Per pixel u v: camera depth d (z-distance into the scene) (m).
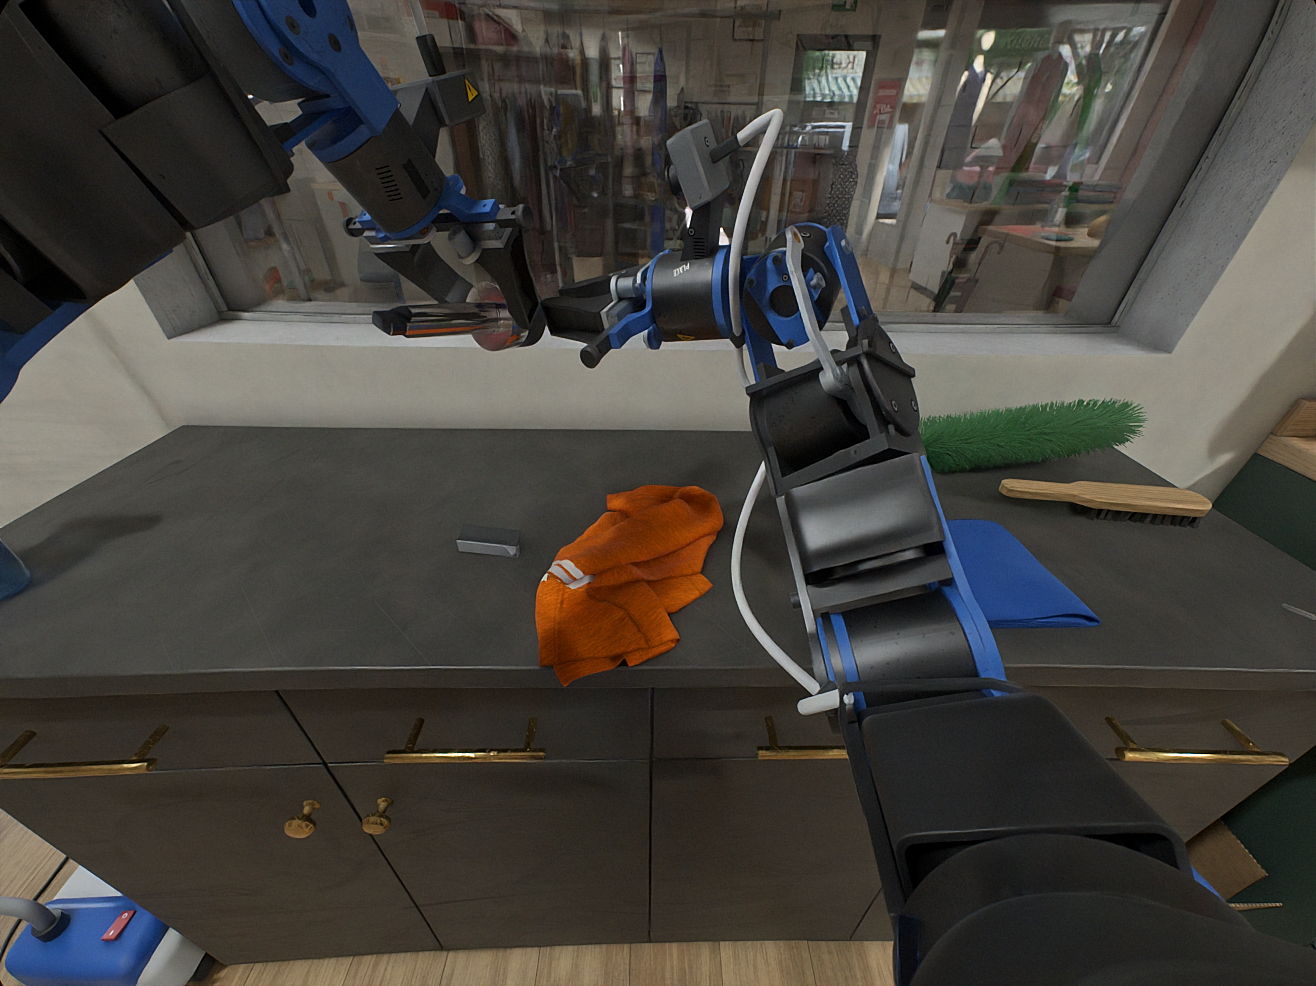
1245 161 0.707
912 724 0.152
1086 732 0.576
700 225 0.298
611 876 0.775
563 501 0.670
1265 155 0.685
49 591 0.527
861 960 1.003
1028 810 0.116
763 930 0.919
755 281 0.291
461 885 0.779
